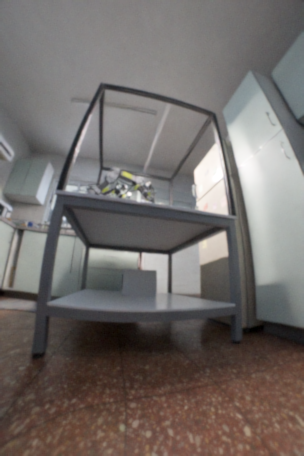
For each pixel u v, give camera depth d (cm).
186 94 183.5
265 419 33.6
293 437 31.8
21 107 183.8
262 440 30.3
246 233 118.6
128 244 181.5
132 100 192.5
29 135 229.8
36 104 181.7
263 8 114.4
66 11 116.7
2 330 73.4
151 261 259.3
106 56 138.9
